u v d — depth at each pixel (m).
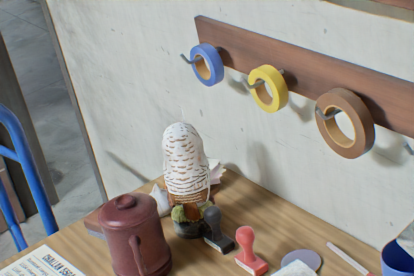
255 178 1.364
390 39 0.940
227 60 1.237
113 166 1.931
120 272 1.170
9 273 1.270
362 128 0.966
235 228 1.256
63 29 1.805
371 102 0.993
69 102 3.772
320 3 1.017
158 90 1.531
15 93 2.776
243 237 1.122
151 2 1.396
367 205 1.126
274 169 1.298
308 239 1.195
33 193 1.434
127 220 1.124
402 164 1.023
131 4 1.465
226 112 1.347
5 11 5.213
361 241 1.167
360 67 0.995
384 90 0.963
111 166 1.943
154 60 1.488
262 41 1.134
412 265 1.019
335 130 1.032
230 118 1.345
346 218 1.186
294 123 1.189
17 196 2.918
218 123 1.388
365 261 1.126
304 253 1.158
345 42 1.010
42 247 1.314
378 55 0.970
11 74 2.747
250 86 1.096
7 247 2.810
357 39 0.989
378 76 0.965
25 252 1.314
